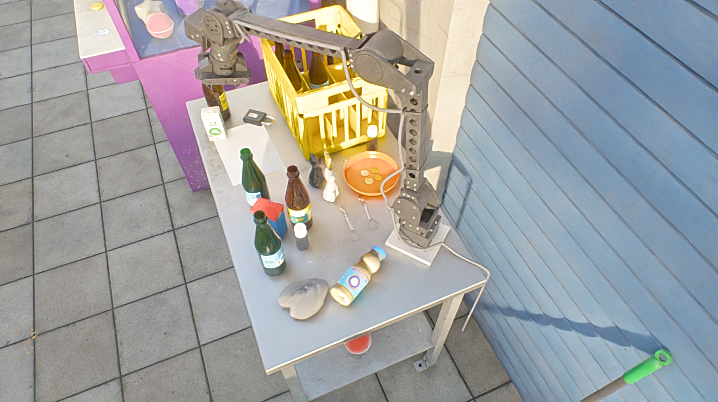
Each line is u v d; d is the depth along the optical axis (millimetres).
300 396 1420
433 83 1369
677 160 821
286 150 1479
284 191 1380
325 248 1265
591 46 920
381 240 1282
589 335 1222
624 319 1077
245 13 1007
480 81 1319
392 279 1211
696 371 929
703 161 778
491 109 1322
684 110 779
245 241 1276
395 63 887
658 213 901
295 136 1469
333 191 1335
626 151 919
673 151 821
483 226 1594
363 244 1274
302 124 1325
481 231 1610
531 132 1180
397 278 1213
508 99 1229
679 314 925
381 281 1208
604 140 962
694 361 927
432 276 1218
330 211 1339
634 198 939
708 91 734
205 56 1174
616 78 889
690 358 934
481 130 1403
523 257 1410
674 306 930
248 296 1179
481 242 1641
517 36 1115
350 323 1139
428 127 1499
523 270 1430
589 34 913
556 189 1161
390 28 1530
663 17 761
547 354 1454
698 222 821
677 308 924
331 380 1567
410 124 963
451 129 1521
